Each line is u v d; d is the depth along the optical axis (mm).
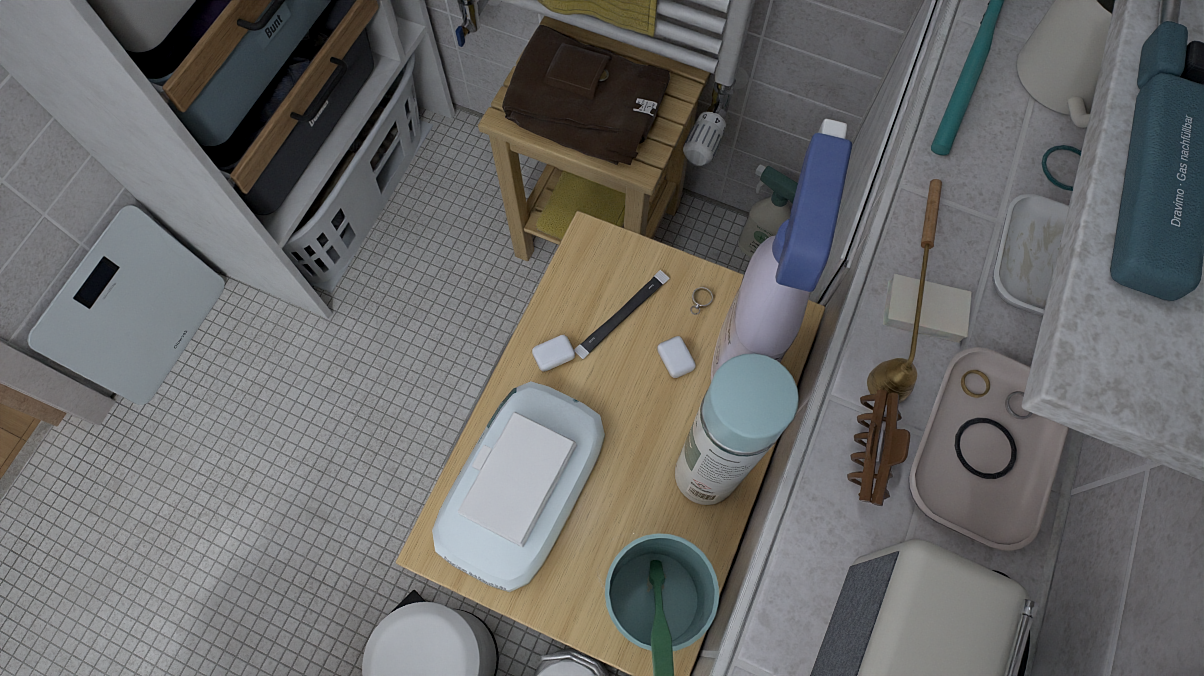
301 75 1229
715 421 450
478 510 604
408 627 1140
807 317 707
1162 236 297
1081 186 337
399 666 1117
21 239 1203
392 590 1401
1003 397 576
